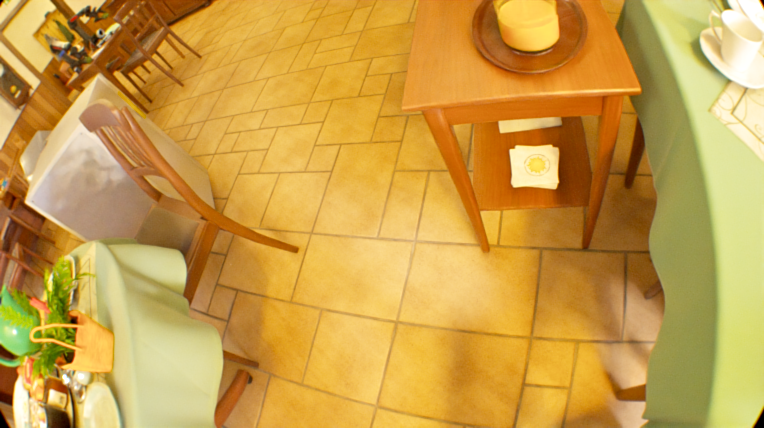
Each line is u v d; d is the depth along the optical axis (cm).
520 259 112.6
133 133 80.0
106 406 48.2
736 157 31.4
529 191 96.2
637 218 102.3
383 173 148.4
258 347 131.5
